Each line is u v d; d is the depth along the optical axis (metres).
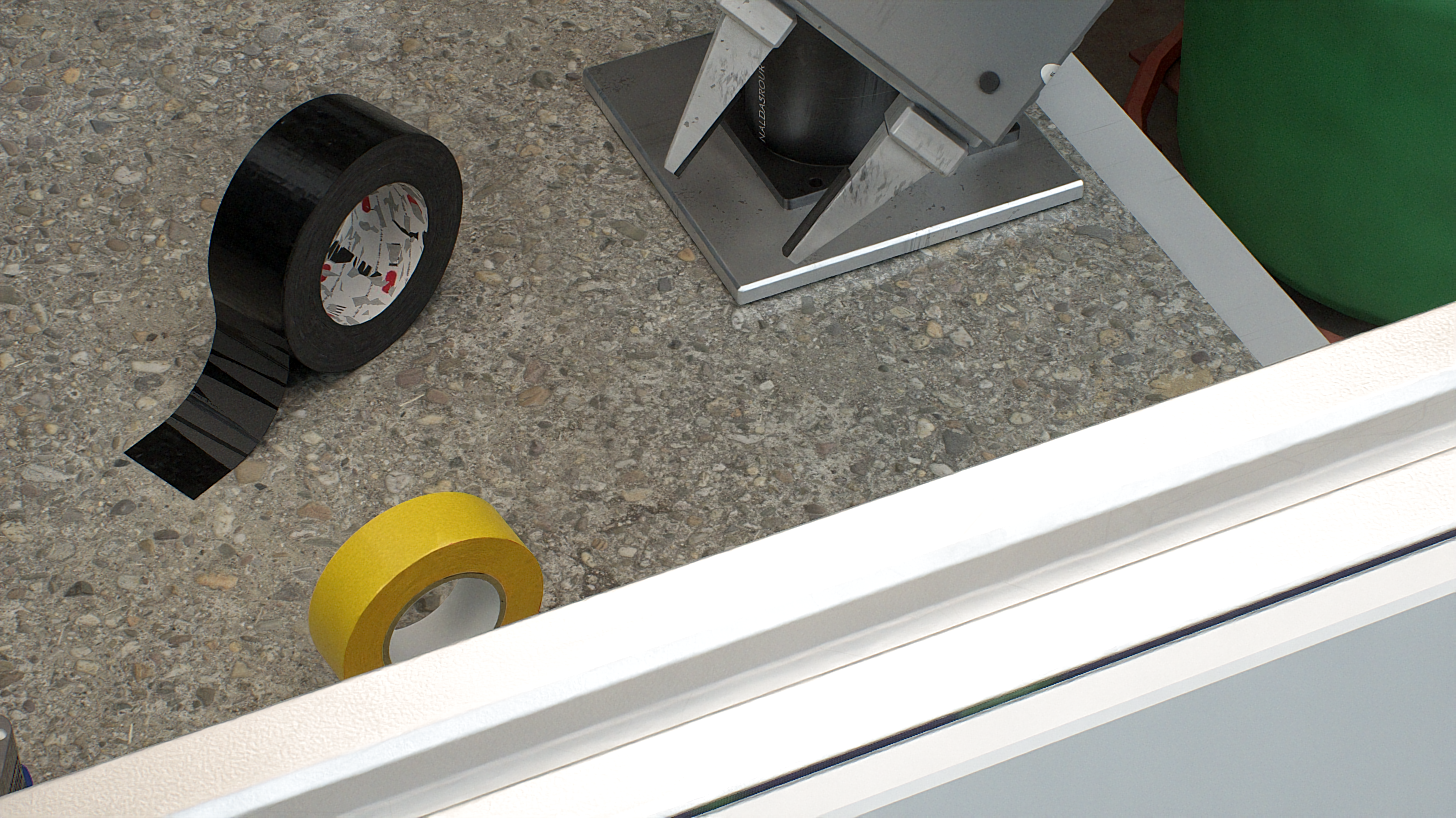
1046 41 0.944
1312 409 0.332
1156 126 2.695
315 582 1.073
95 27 1.292
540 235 1.200
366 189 1.102
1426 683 0.324
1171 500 0.328
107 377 1.144
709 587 0.314
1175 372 1.147
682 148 0.973
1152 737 0.308
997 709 0.303
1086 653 0.308
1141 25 2.795
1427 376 0.336
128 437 1.122
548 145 1.238
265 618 1.061
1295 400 0.333
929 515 0.321
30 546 1.085
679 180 1.209
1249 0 2.321
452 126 1.246
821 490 1.104
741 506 1.099
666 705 0.312
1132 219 1.207
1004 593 0.323
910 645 0.309
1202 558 0.317
